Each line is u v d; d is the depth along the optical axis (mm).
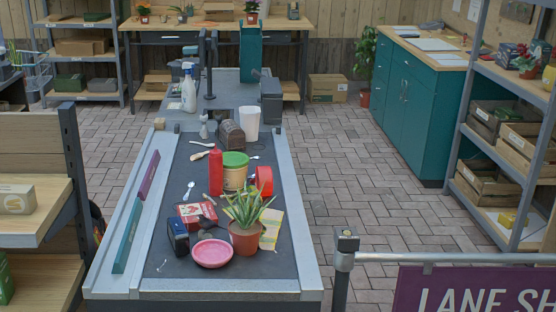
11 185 1220
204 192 1847
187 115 2610
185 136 2346
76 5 5375
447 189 3537
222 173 1797
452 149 3419
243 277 1396
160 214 1706
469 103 3365
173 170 2017
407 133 3859
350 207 3420
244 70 3119
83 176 1441
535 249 2734
